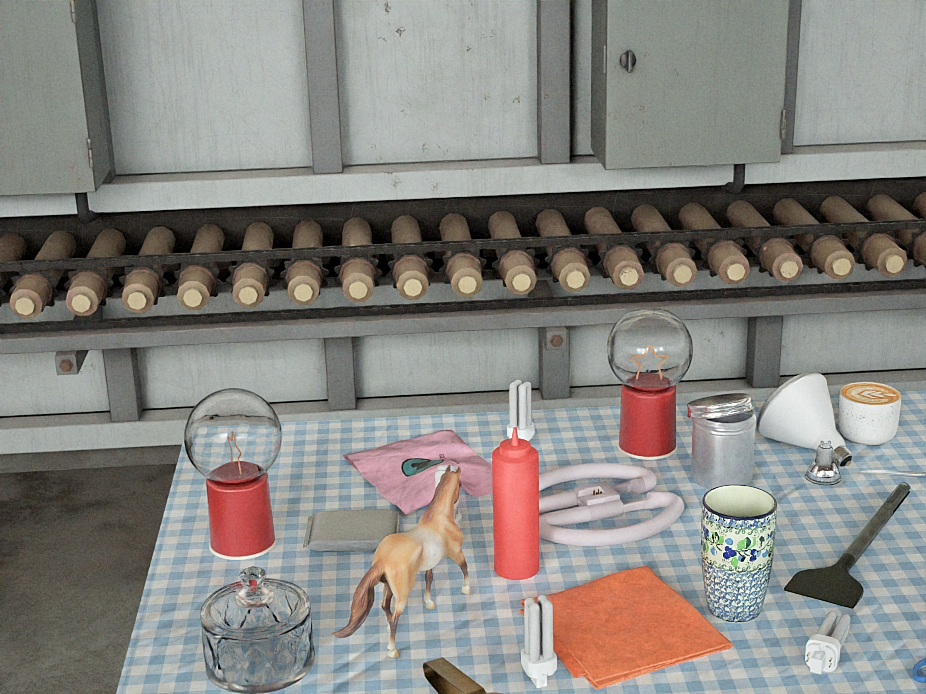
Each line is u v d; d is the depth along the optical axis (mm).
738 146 2784
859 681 1548
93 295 2641
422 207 3036
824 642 1557
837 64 2991
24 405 3131
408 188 2952
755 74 2735
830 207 3013
